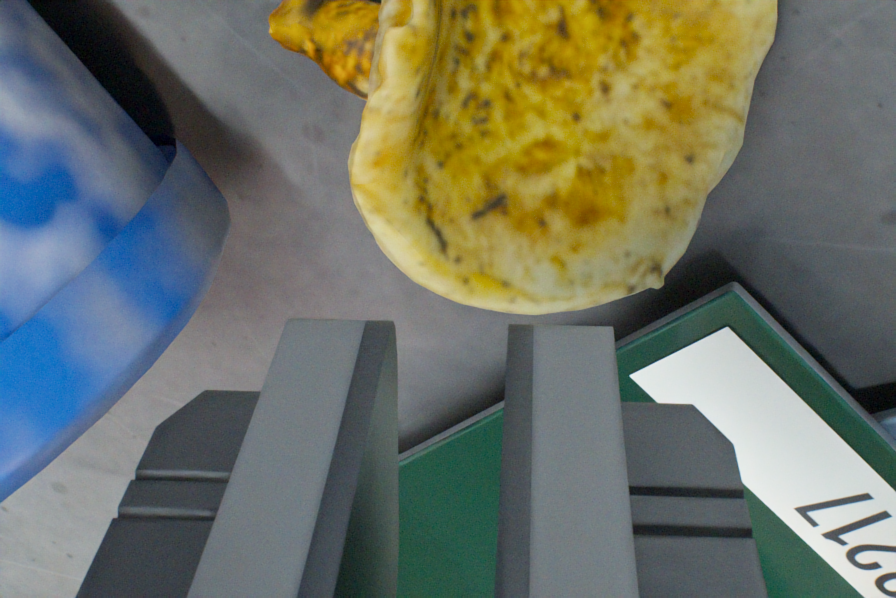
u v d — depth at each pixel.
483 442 0.267
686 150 0.201
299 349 0.096
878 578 0.259
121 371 0.201
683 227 0.199
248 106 0.248
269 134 0.251
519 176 0.195
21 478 0.198
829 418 0.239
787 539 0.260
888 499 0.246
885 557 0.255
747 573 0.081
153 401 0.306
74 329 0.197
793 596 0.269
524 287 0.191
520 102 0.196
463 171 0.192
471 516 0.281
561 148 0.197
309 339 0.097
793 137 0.221
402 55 0.175
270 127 0.250
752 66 0.205
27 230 0.199
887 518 0.249
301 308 0.276
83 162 0.210
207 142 0.256
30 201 0.201
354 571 0.081
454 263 0.189
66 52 0.223
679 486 0.089
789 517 0.256
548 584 0.073
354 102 0.241
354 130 0.245
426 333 0.270
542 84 0.198
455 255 0.189
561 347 0.096
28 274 0.198
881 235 0.228
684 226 0.199
